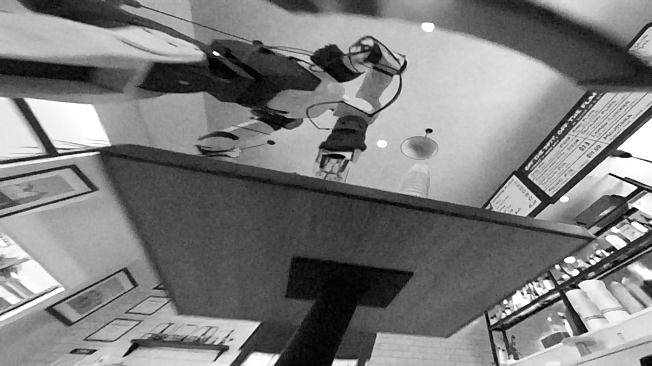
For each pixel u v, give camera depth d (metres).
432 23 0.210
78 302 2.173
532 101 2.395
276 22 1.955
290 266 0.335
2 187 1.431
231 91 0.480
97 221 1.994
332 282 0.352
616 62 0.164
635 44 1.913
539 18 0.145
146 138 2.036
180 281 0.373
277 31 1.995
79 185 1.770
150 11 1.678
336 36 2.021
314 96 0.646
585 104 2.167
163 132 2.157
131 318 2.471
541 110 2.457
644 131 1.883
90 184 1.823
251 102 0.551
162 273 0.357
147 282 2.813
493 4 0.142
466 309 0.447
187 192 0.251
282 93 0.561
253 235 0.299
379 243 0.312
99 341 2.231
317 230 0.294
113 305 2.538
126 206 0.263
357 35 2.017
